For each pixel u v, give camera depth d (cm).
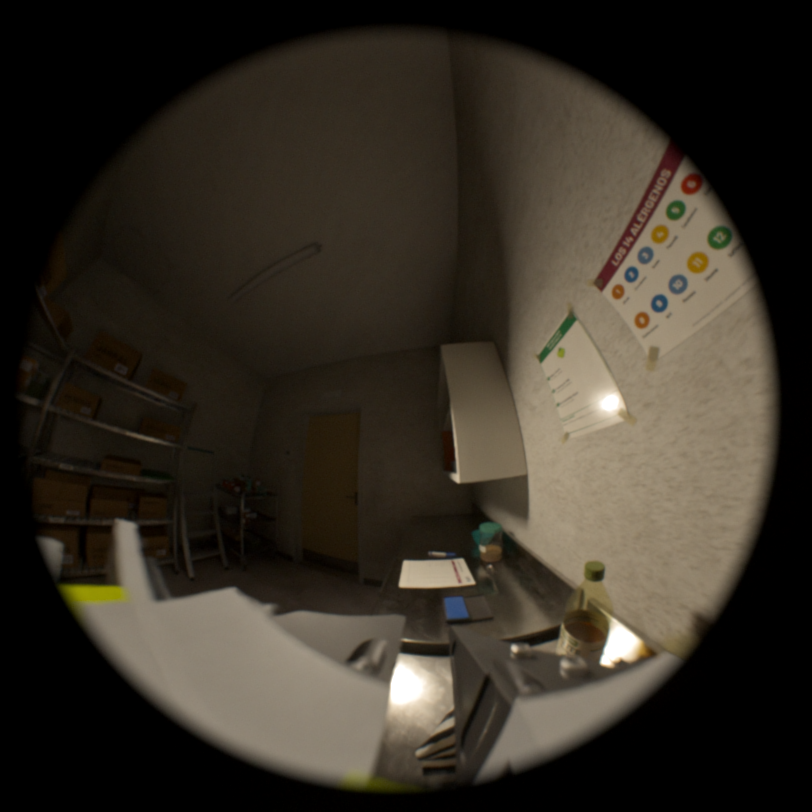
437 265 111.0
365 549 141.8
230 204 40.9
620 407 17.2
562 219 16.5
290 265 95.3
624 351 15.0
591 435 25.1
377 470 171.0
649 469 10.4
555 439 38.7
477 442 62.9
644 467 11.4
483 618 24.0
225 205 39.8
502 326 65.3
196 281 78.9
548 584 25.8
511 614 22.7
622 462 16.2
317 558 153.0
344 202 63.6
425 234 87.3
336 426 212.2
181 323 107.6
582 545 21.3
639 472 12.2
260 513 169.5
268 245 79.0
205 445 145.5
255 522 138.7
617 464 17.3
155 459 79.5
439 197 61.7
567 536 27.2
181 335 110.7
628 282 10.1
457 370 75.9
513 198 26.1
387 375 210.4
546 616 17.3
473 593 35.9
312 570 137.1
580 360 26.8
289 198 53.0
